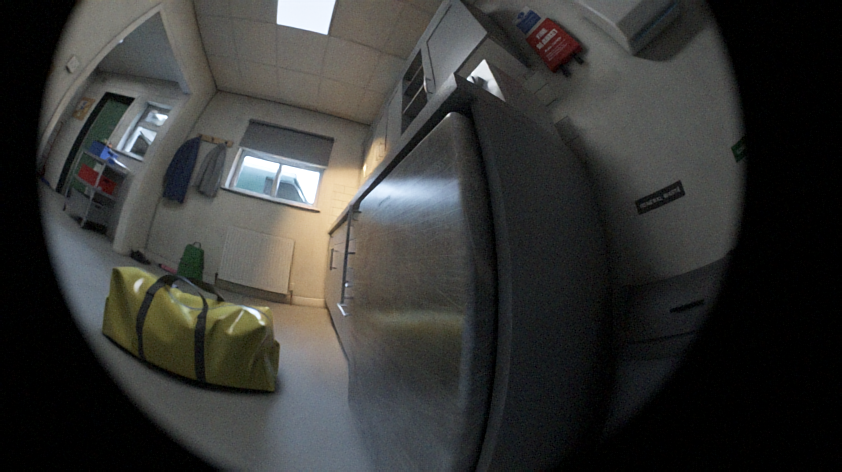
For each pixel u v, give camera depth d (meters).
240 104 2.274
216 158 1.758
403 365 0.201
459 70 0.843
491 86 0.466
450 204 0.230
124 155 1.138
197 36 1.325
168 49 1.010
